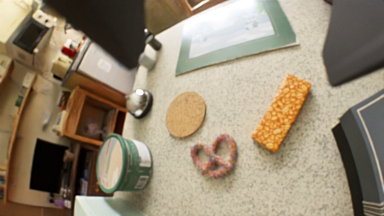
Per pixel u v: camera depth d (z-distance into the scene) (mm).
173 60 400
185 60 363
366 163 70
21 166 773
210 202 204
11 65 728
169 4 1505
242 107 241
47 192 866
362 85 136
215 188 210
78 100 1211
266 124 195
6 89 741
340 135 124
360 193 79
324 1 208
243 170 200
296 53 218
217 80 291
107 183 242
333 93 163
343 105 149
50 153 950
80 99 1231
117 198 289
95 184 1152
